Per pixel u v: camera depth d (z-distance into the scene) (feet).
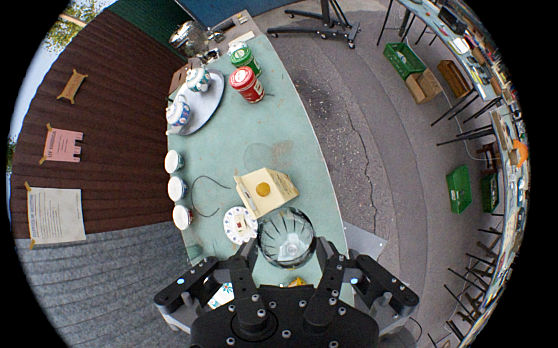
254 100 1.648
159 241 2.894
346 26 3.121
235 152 1.761
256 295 0.170
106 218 1.773
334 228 1.349
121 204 2.205
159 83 3.936
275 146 1.600
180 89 2.198
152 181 3.264
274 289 0.217
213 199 1.835
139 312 1.429
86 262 0.973
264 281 1.550
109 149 2.111
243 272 0.244
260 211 0.758
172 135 2.234
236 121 1.787
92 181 1.604
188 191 2.002
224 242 1.754
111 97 2.098
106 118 2.016
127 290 1.528
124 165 2.505
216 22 4.665
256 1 3.928
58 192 0.752
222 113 1.874
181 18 5.278
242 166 1.718
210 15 4.124
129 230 2.235
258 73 1.672
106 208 1.822
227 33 2.773
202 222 1.887
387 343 0.494
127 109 2.691
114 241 1.758
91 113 1.571
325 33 3.385
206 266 0.276
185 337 1.912
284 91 1.600
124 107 2.588
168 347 1.336
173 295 0.169
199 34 1.863
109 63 1.769
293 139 1.539
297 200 1.492
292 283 1.383
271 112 1.638
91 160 1.651
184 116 1.866
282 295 0.199
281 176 1.188
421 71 2.181
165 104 4.201
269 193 0.827
